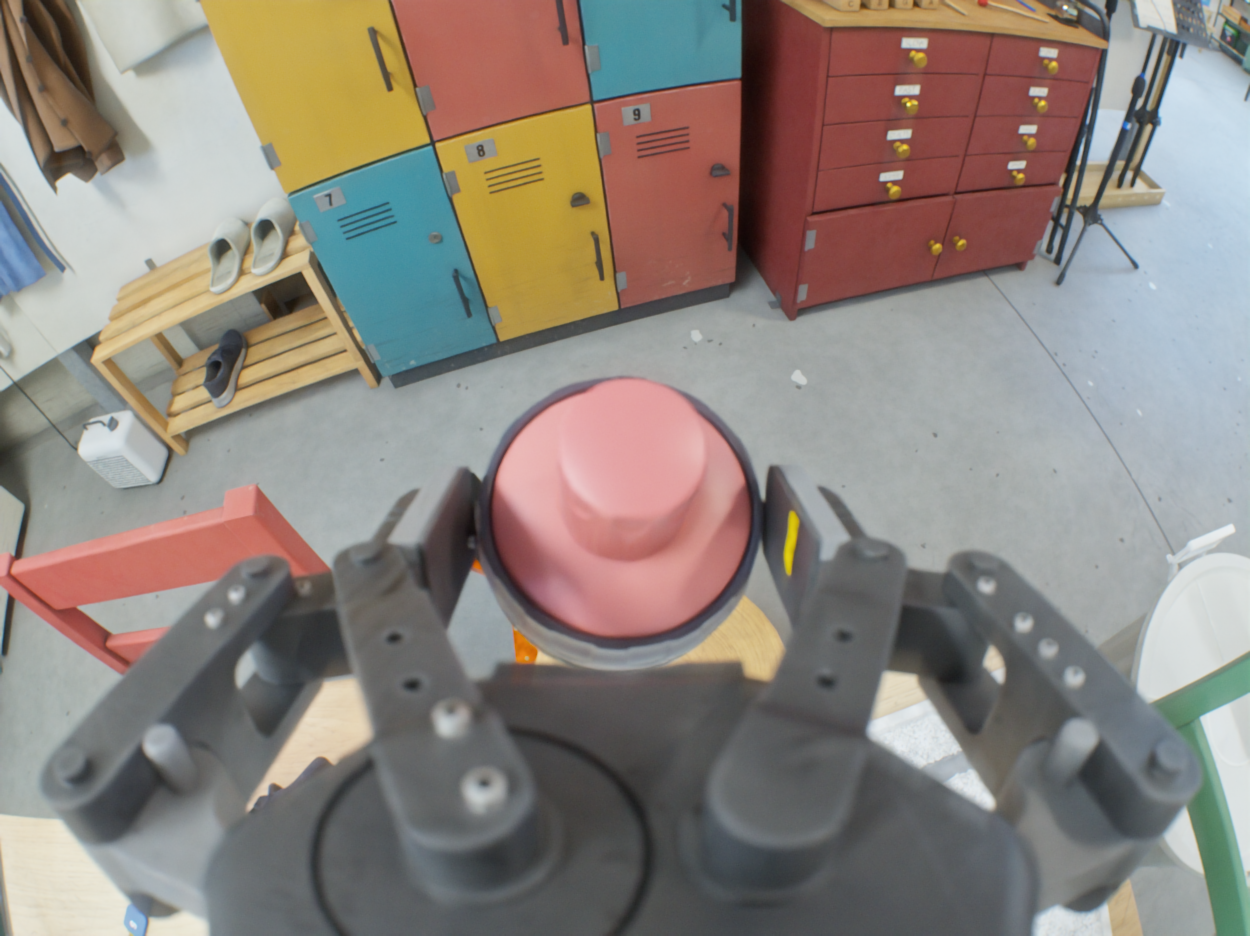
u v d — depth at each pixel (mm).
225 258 1245
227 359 1467
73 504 1481
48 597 432
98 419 1348
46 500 1505
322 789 54
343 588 87
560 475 105
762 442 1368
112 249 1222
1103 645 753
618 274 1414
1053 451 1275
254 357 1542
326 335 1568
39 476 1569
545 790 56
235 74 777
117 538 404
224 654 72
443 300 1336
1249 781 430
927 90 1038
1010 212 1359
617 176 1196
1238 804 419
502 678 73
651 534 111
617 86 1027
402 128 980
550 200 1204
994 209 1340
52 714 1110
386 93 914
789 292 1493
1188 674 536
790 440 1364
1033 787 56
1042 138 1182
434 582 108
